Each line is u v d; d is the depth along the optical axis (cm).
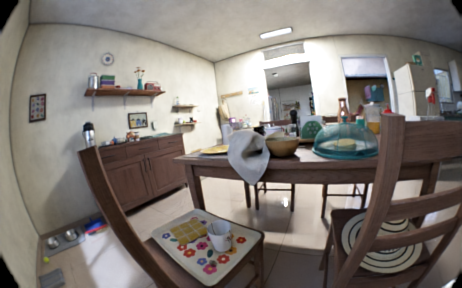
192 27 195.7
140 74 192.3
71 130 108.5
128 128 180.7
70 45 86.2
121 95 168.3
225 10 164.6
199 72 315.4
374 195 18.1
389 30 136.7
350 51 211.8
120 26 135.9
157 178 176.7
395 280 14.4
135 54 179.0
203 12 162.5
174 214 150.0
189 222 65.8
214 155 78.2
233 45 280.6
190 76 291.0
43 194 67.7
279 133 68.5
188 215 72.7
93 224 110.7
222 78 360.1
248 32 232.5
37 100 62.7
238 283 65.1
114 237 99.2
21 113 44.0
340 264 30.2
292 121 93.6
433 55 90.1
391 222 26.5
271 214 136.1
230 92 356.6
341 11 140.5
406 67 121.3
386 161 15.2
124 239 17.3
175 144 206.4
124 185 136.1
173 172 200.7
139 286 55.2
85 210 114.4
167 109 243.0
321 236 91.4
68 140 105.1
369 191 128.4
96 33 114.4
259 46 292.8
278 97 787.8
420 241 11.6
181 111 271.7
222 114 364.4
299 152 63.5
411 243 13.2
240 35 241.8
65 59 86.2
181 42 235.9
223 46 280.4
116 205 17.4
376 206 17.0
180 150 215.2
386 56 171.1
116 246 87.9
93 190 14.8
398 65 161.0
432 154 10.3
